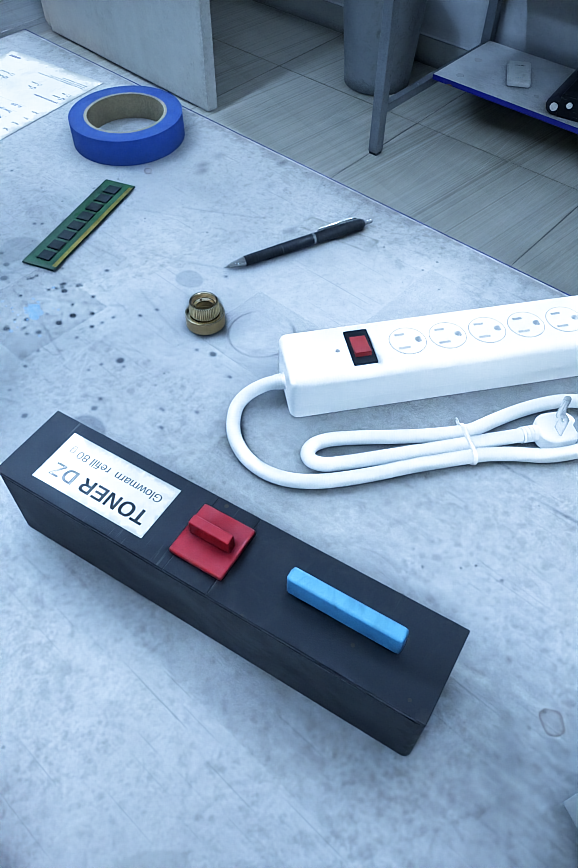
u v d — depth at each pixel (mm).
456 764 338
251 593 332
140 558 347
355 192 642
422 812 325
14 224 613
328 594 314
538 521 423
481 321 482
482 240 1840
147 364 506
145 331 528
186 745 344
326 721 351
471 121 2227
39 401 484
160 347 517
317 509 429
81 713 354
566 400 444
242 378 497
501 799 329
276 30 2658
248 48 2562
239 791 331
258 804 328
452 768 337
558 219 1897
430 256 583
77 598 393
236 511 360
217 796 330
